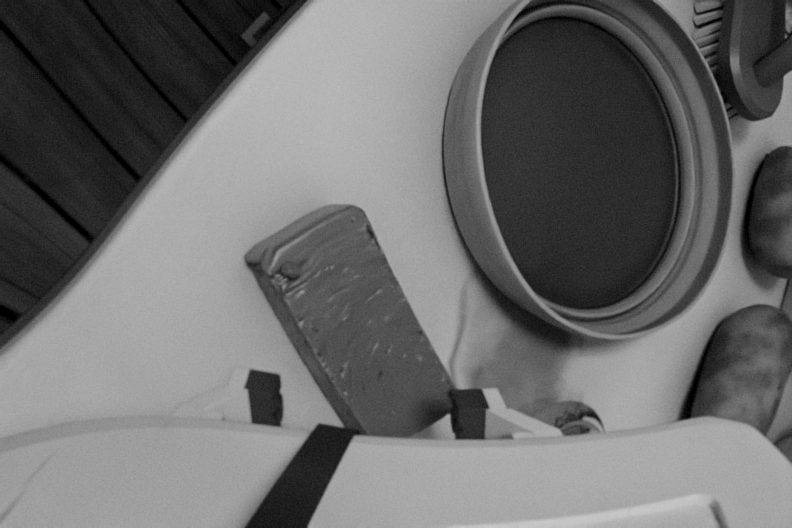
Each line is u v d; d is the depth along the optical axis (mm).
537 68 320
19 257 693
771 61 386
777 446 352
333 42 253
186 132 718
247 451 103
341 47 255
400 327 207
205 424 109
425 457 116
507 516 96
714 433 134
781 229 374
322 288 192
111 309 156
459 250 263
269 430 113
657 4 352
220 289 188
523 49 318
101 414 145
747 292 392
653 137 365
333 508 91
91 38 873
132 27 937
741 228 406
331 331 188
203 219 193
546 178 301
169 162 195
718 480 110
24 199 718
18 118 744
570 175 311
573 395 274
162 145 919
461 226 260
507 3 324
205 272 186
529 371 263
